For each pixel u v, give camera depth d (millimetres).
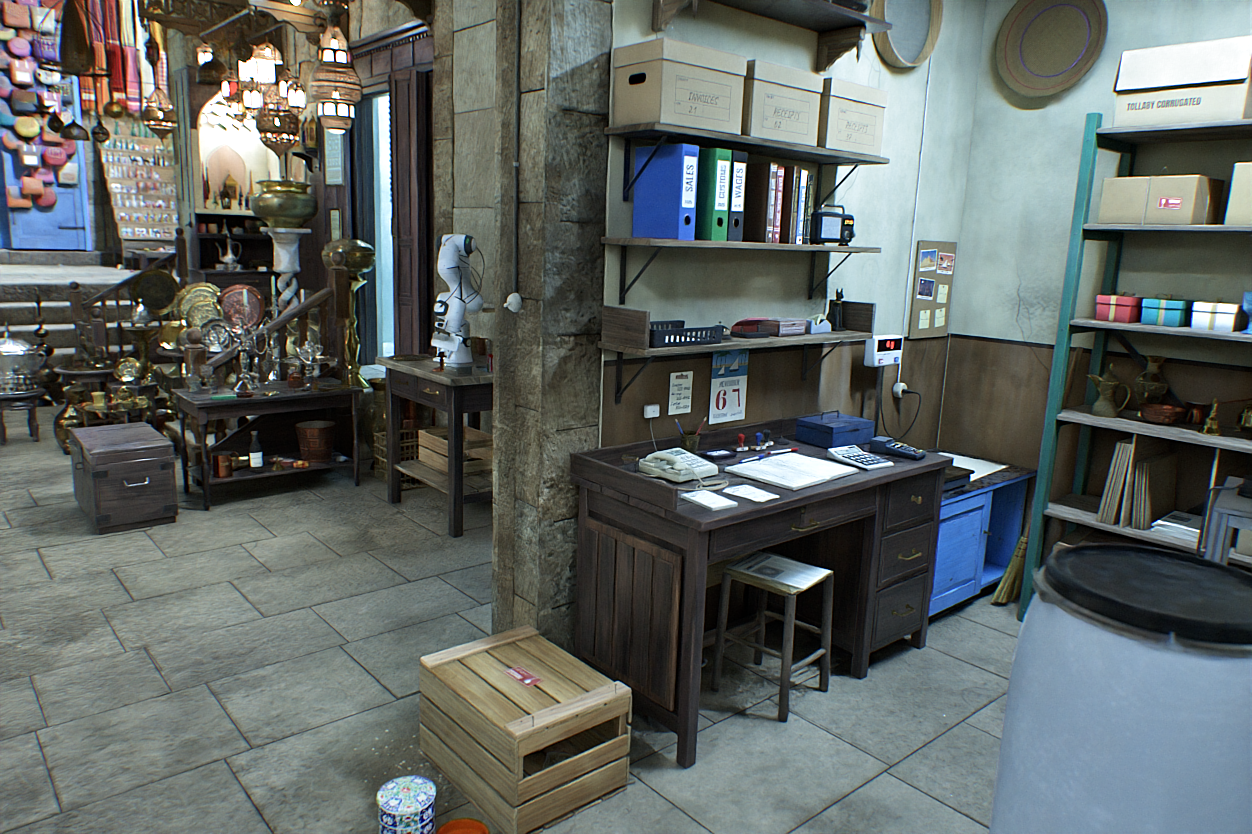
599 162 2771
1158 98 3223
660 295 3039
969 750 2798
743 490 2772
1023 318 4073
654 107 2600
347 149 6737
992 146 4102
